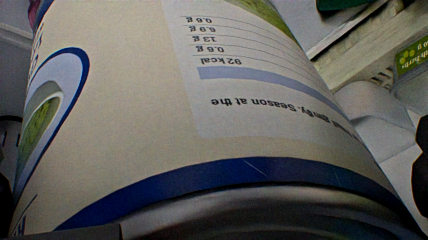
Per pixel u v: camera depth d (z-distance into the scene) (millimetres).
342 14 627
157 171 76
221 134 80
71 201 79
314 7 618
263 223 76
